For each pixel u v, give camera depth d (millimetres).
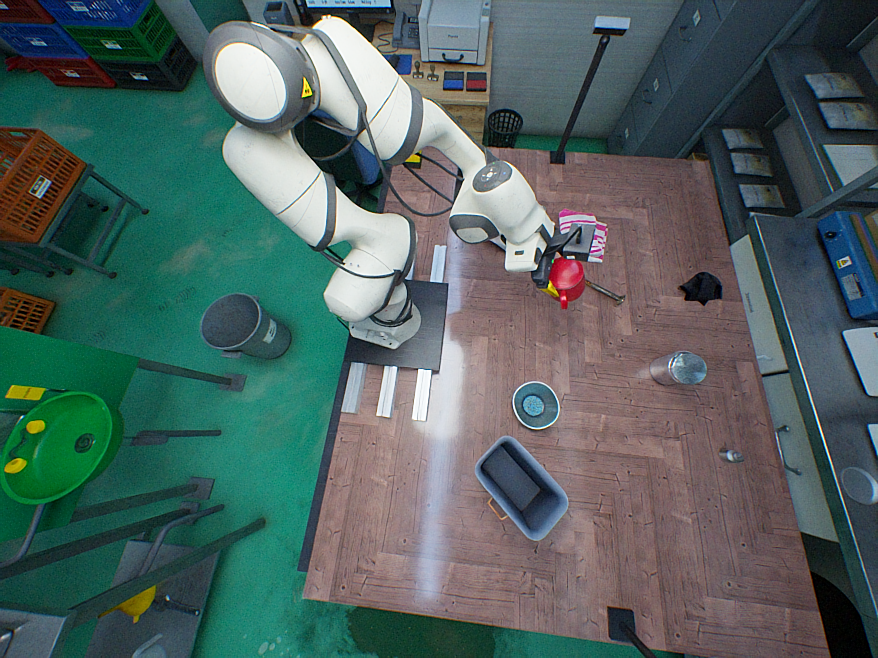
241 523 1595
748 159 1589
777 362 1026
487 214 549
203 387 1840
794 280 1027
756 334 1105
